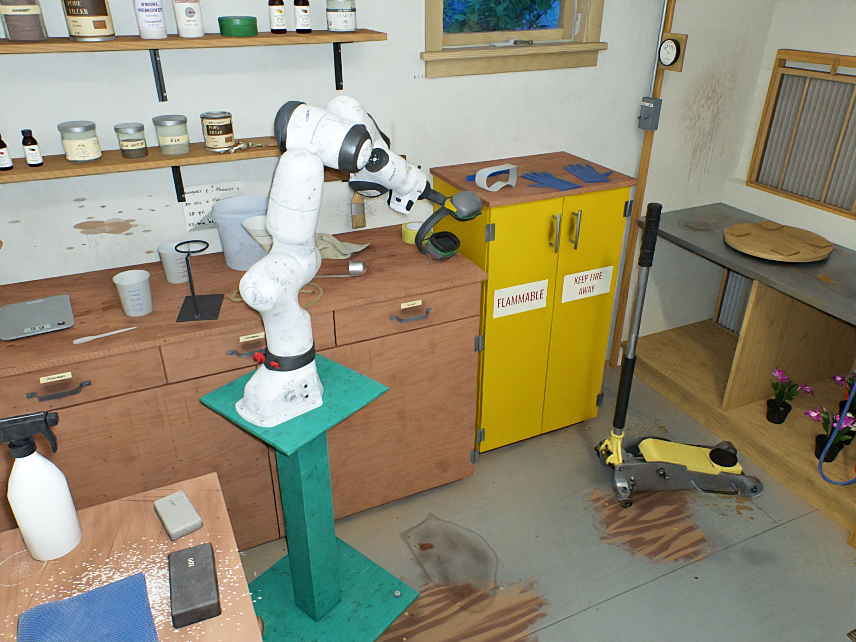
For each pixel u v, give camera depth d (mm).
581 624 2031
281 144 1439
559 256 2365
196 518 1153
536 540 2323
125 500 1223
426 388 2230
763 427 2666
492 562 2237
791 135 2780
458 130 2479
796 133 2778
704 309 3434
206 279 2077
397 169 1752
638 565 2230
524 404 2613
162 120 1900
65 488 1086
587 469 2649
